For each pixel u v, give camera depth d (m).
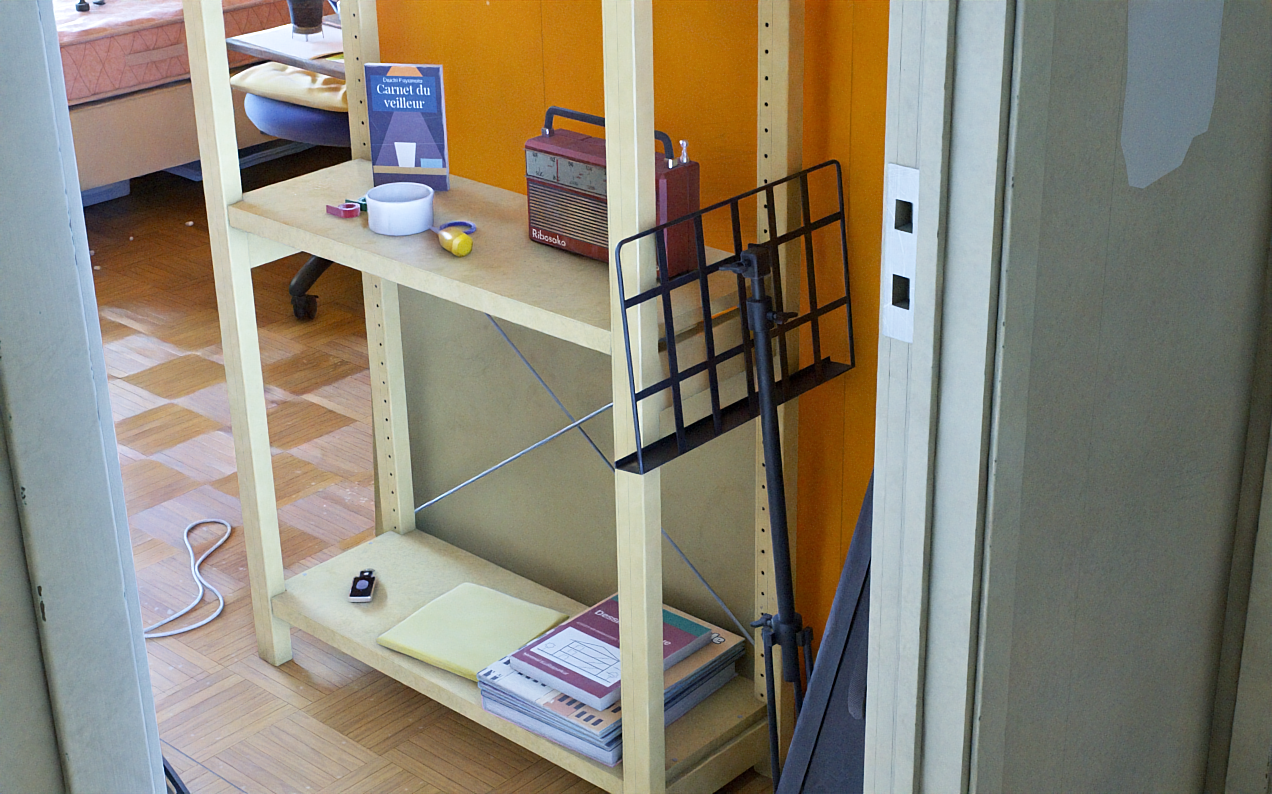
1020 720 1.915
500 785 2.711
